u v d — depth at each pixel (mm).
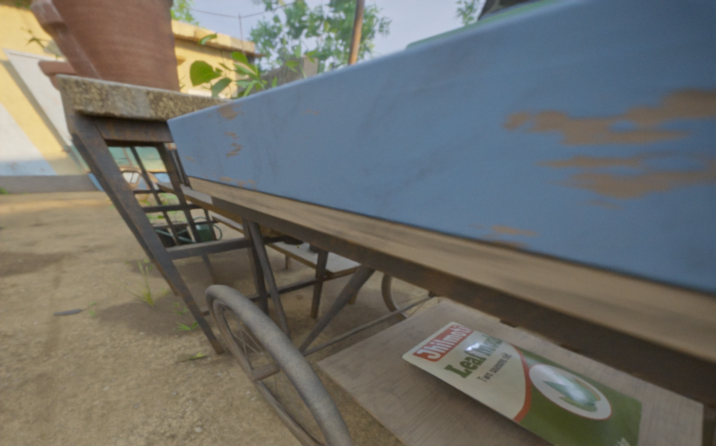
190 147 280
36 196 3868
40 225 2424
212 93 564
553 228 79
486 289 130
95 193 4317
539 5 195
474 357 448
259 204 228
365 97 102
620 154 62
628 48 54
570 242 78
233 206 337
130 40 333
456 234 104
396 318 1174
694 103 52
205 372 853
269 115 153
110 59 347
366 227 142
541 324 119
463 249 106
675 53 50
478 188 89
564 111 65
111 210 3114
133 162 2744
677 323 71
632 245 68
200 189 337
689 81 51
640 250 68
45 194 4064
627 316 78
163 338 1005
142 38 336
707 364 85
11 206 3156
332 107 117
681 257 63
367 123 108
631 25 52
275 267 1674
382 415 423
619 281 75
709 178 55
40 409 716
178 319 1122
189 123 248
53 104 3424
